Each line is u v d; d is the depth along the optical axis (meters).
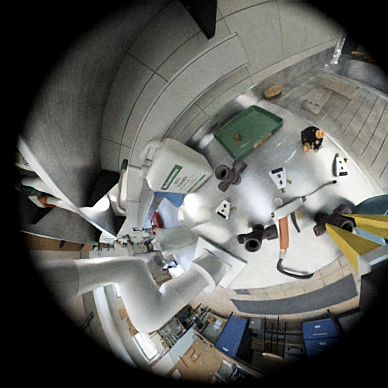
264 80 0.133
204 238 0.263
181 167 0.197
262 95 0.197
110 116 0.066
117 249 1.130
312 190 0.113
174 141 0.201
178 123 0.223
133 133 0.154
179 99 0.137
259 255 0.154
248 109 0.225
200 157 0.275
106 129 0.078
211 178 0.296
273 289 0.381
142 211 0.517
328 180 0.083
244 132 0.245
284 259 0.110
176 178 0.218
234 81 0.145
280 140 0.177
